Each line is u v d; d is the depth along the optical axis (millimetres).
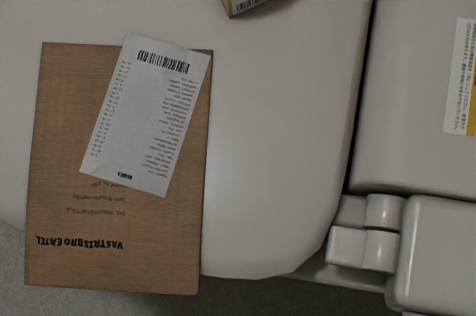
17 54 809
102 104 793
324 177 783
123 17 813
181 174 780
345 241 769
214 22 810
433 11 782
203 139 785
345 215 802
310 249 779
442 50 774
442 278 742
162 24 811
